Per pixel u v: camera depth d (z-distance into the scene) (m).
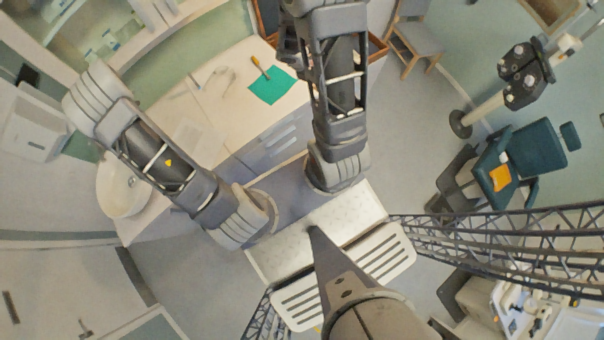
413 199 1.763
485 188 1.267
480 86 1.672
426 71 2.008
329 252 0.222
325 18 0.183
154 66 0.778
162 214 0.866
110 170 0.817
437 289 1.578
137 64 0.690
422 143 1.868
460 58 1.679
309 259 0.603
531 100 0.542
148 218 0.834
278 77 0.973
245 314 1.555
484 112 1.484
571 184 0.964
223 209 0.360
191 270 1.626
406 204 1.755
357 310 0.075
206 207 0.336
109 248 1.368
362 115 0.319
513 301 0.742
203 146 0.902
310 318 0.510
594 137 0.546
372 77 1.337
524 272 0.169
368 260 0.546
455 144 1.872
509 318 0.765
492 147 1.293
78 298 0.707
